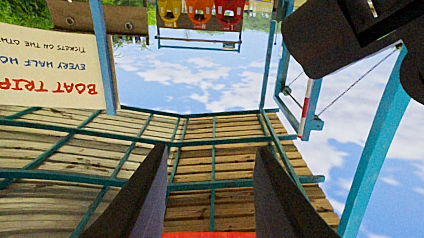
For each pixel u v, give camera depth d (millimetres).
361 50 190
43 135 3523
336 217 2369
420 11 182
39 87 1353
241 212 2500
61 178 2689
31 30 1241
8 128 3569
